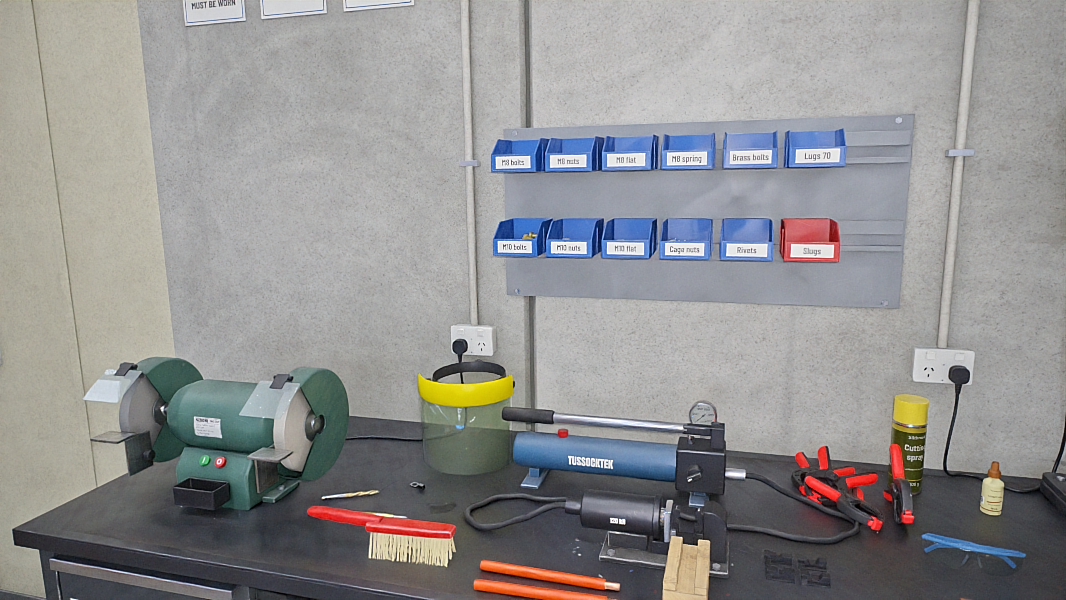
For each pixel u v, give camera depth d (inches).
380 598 44.27
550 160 59.16
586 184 65.35
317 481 60.50
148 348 84.08
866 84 57.72
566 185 65.90
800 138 58.80
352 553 48.67
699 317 64.91
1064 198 55.22
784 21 58.61
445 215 70.27
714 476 55.03
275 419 52.44
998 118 55.53
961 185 56.34
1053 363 57.43
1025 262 56.74
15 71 82.42
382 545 47.95
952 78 55.93
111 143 80.33
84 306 85.76
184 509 55.62
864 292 60.21
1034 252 56.44
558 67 64.54
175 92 76.70
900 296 59.79
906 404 55.28
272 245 76.62
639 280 65.53
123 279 83.31
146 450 56.80
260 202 76.09
